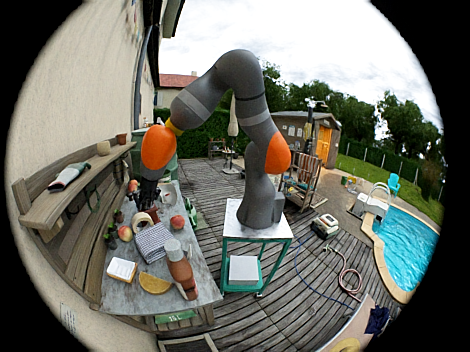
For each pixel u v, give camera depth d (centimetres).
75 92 26.2
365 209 204.6
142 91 197.0
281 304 80.2
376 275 61.7
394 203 205.6
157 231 55.0
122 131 109.6
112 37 36.0
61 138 23.7
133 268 35.6
